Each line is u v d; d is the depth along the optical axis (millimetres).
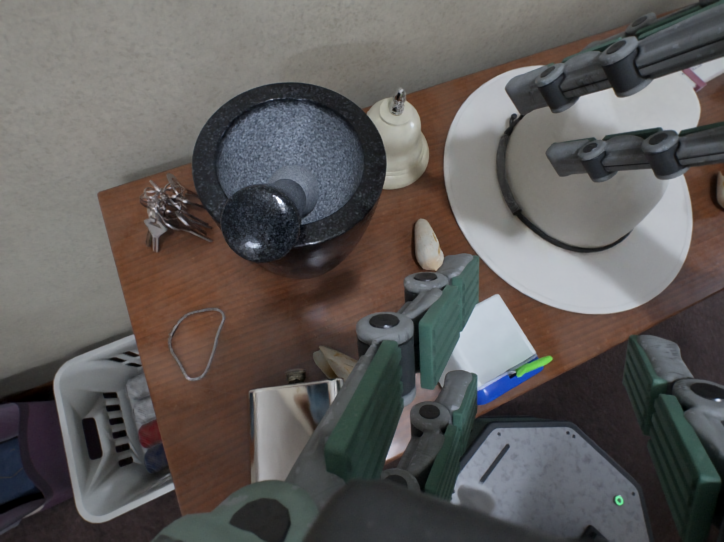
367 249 433
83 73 339
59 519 1008
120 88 366
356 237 308
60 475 832
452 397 150
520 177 439
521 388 393
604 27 617
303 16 378
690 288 442
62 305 695
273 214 186
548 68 203
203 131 293
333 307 408
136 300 398
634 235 455
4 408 822
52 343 825
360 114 308
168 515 1026
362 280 420
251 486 51
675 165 190
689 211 473
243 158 331
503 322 321
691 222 468
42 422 842
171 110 413
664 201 475
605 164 218
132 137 424
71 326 789
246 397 373
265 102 307
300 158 359
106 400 1007
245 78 416
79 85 347
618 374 1228
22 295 613
